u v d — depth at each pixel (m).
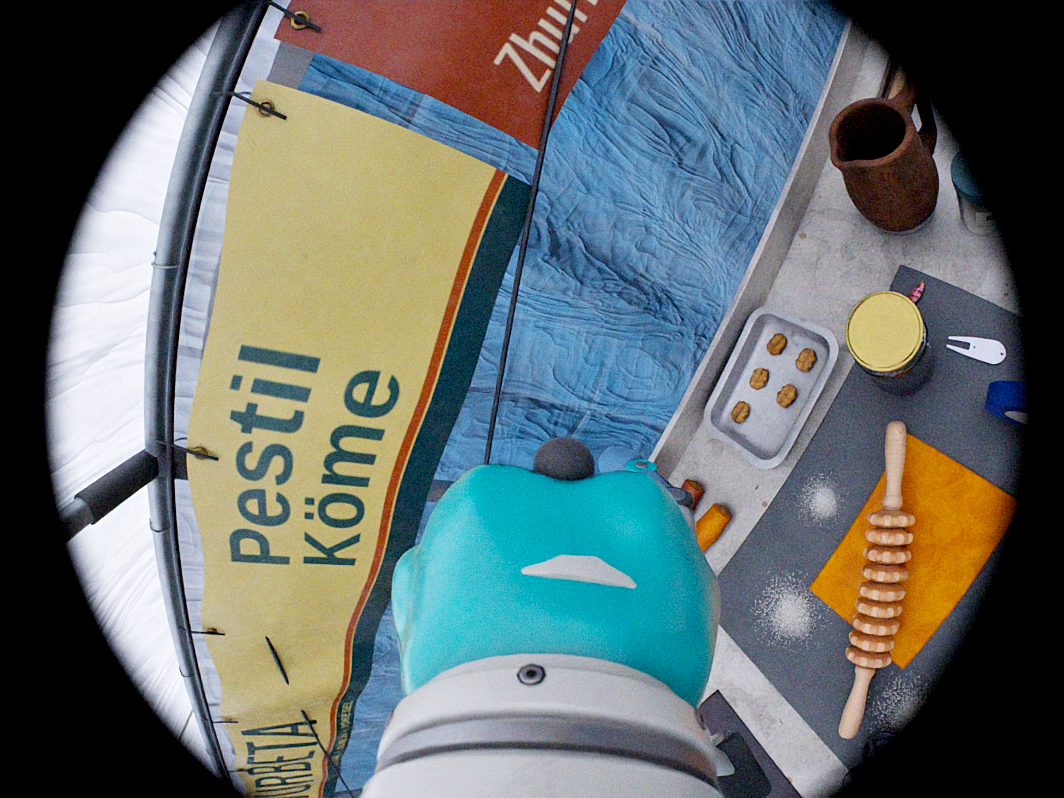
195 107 0.335
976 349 0.348
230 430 0.517
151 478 0.482
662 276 0.859
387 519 0.717
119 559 0.476
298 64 0.401
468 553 0.076
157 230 0.394
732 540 0.618
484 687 0.052
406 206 0.508
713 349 0.629
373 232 0.507
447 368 0.648
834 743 0.385
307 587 0.717
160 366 0.451
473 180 0.527
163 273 0.403
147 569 0.558
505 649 0.062
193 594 0.670
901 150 0.322
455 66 0.437
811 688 0.438
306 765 1.110
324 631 0.808
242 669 0.751
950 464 0.363
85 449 0.375
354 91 0.468
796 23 0.700
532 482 0.093
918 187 0.358
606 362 0.924
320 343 0.541
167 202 0.371
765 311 0.602
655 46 0.607
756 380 0.618
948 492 0.360
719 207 0.864
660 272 0.852
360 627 0.861
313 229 0.468
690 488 0.670
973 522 0.328
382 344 0.590
